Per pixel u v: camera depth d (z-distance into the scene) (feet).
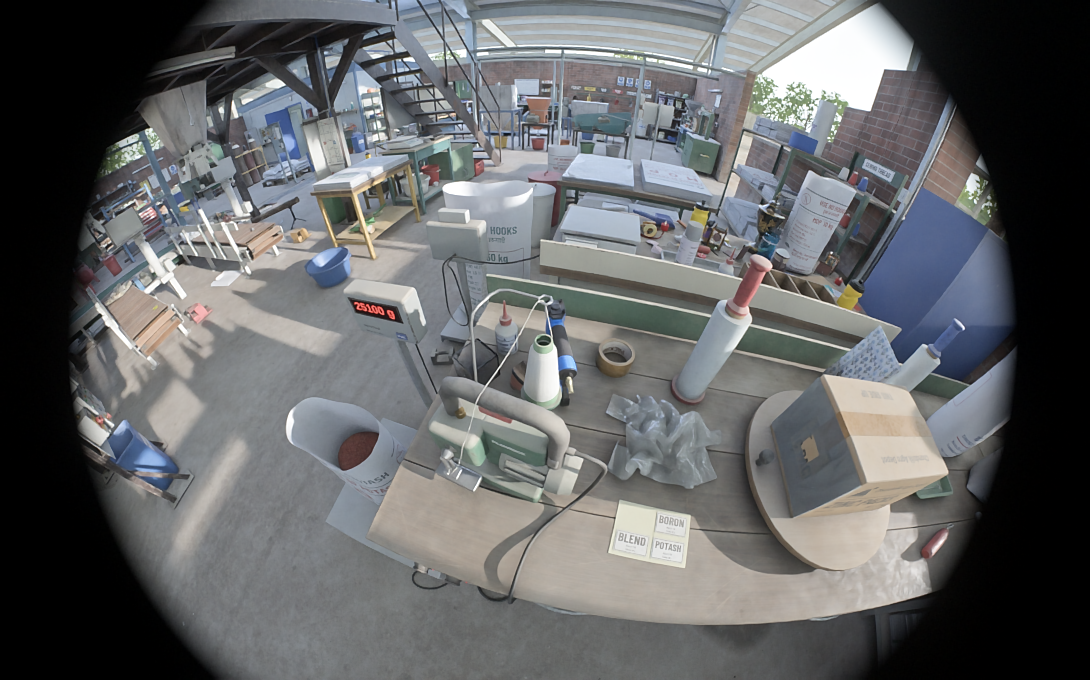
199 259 9.974
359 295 2.702
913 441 1.022
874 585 1.022
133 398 4.307
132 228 4.578
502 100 18.022
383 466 2.422
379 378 5.666
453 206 4.589
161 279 6.475
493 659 2.578
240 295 7.660
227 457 3.979
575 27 30.019
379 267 8.579
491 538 1.532
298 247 9.856
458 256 3.911
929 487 1.379
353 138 22.715
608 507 1.680
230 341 6.150
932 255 2.129
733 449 1.927
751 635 2.547
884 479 0.912
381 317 2.838
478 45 37.223
